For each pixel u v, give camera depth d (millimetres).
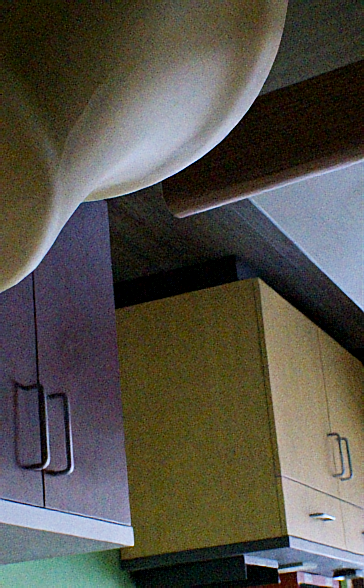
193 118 167
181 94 159
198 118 168
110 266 2659
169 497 3281
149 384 3401
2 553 2391
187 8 150
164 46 149
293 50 479
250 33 160
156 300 3465
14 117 122
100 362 2504
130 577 3341
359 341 4415
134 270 3470
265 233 3284
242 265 3462
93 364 2470
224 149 473
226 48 160
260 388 3255
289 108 462
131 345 3460
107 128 141
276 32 165
